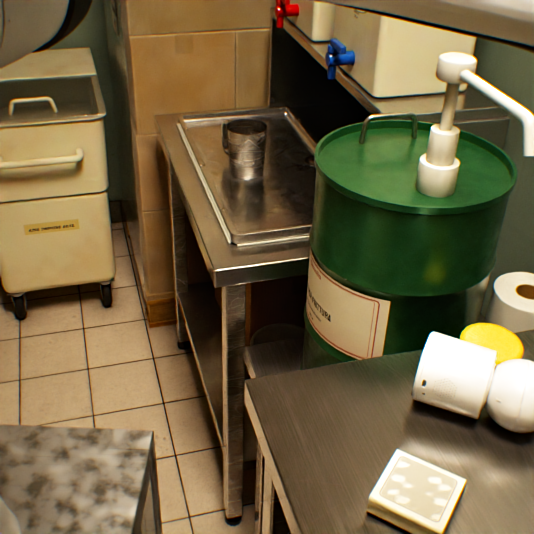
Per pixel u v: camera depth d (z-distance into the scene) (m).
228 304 1.359
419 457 0.788
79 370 2.180
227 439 1.565
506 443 0.808
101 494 0.881
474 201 0.965
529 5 0.332
